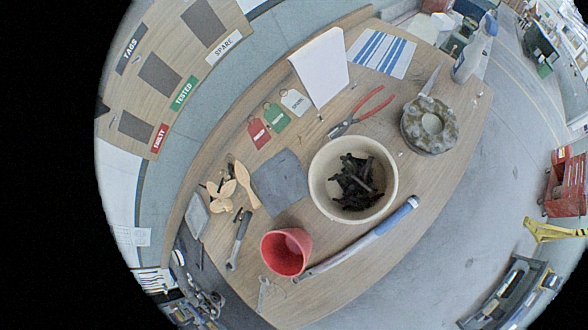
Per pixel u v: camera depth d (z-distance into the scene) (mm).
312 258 297
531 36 1495
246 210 340
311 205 342
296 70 263
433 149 282
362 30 532
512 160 1127
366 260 290
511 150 1164
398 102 415
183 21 115
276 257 247
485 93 412
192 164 320
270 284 264
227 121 373
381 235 310
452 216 1050
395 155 369
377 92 429
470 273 806
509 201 991
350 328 699
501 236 879
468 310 582
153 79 117
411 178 348
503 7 2904
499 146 1198
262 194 345
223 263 275
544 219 745
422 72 446
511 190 1025
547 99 1337
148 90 113
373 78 446
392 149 374
